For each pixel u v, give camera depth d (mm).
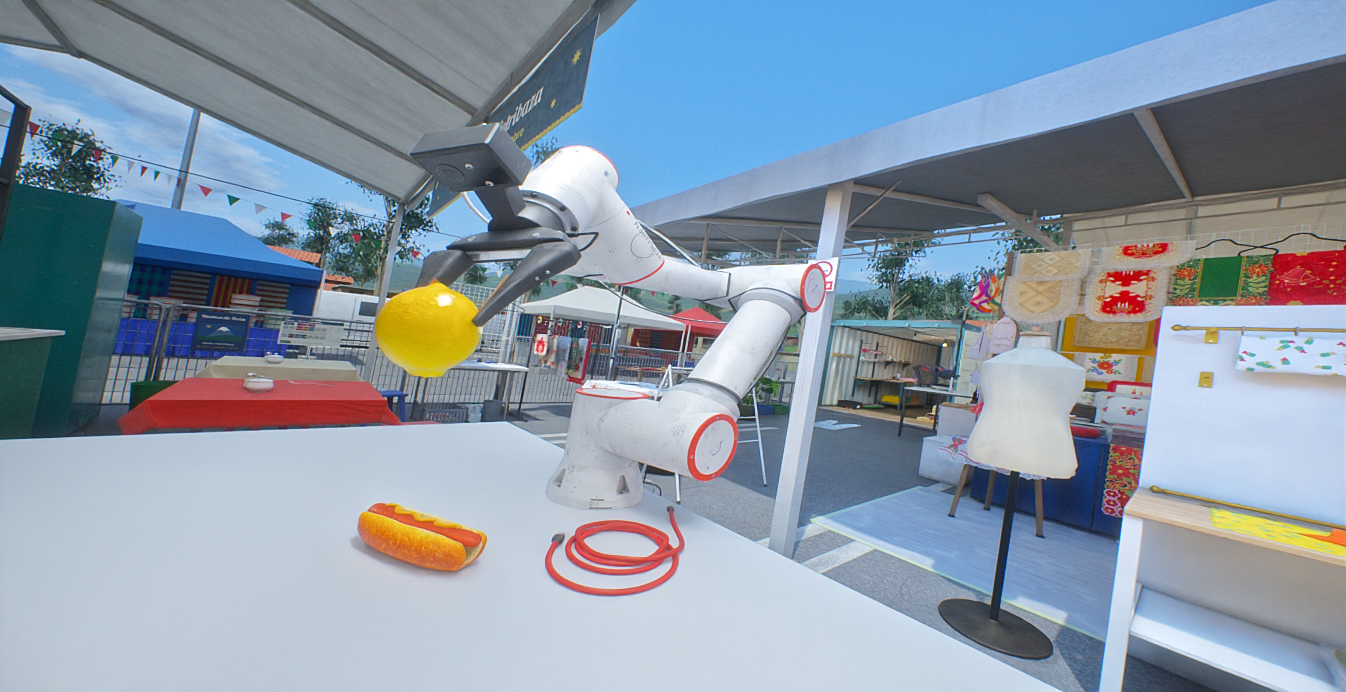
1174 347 1550
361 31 2011
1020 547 2408
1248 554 1368
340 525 504
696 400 597
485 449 889
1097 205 4493
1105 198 4005
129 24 2481
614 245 491
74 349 2635
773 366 7977
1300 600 1288
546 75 1645
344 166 3773
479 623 359
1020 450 1544
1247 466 1395
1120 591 1238
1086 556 2370
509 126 1902
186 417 1601
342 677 292
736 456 3933
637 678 316
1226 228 4801
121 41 2667
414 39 1956
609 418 626
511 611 378
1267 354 1361
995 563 2165
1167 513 1233
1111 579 2110
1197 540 1446
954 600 1751
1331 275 2459
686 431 551
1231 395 1440
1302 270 2535
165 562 400
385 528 447
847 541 2264
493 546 490
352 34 2008
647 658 337
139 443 720
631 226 492
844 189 1989
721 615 402
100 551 408
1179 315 1553
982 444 1643
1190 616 1343
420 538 431
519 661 321
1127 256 3007
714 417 570
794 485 1936
